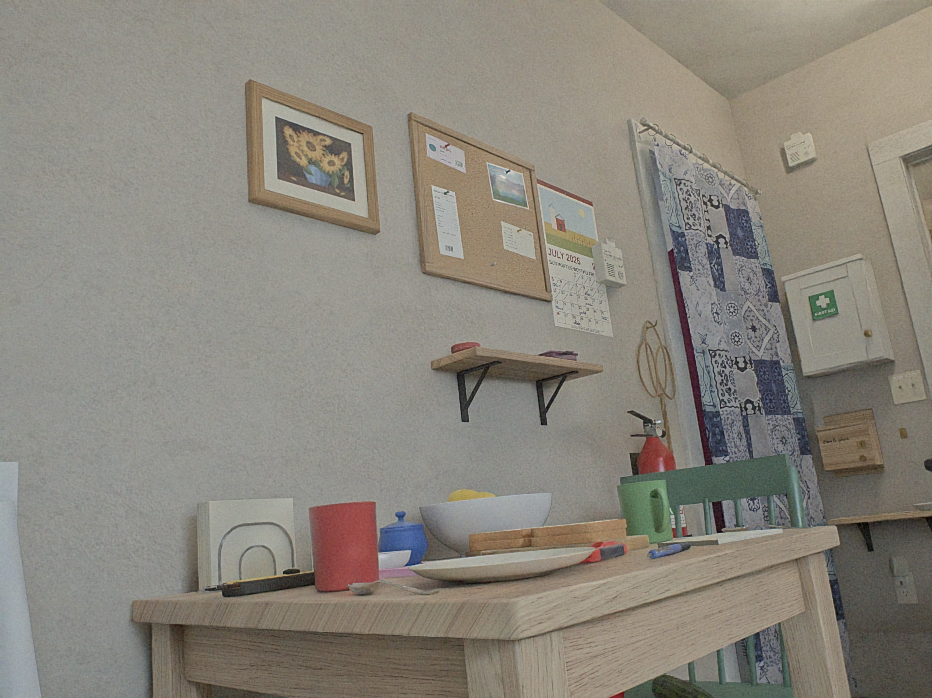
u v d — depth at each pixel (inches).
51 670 37.37
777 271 125.05
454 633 23.21
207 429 46.88
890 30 115.41
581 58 96.08
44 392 40.42
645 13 107.93
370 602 26.23
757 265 114.64
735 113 133.13
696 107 121.58
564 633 25.31
